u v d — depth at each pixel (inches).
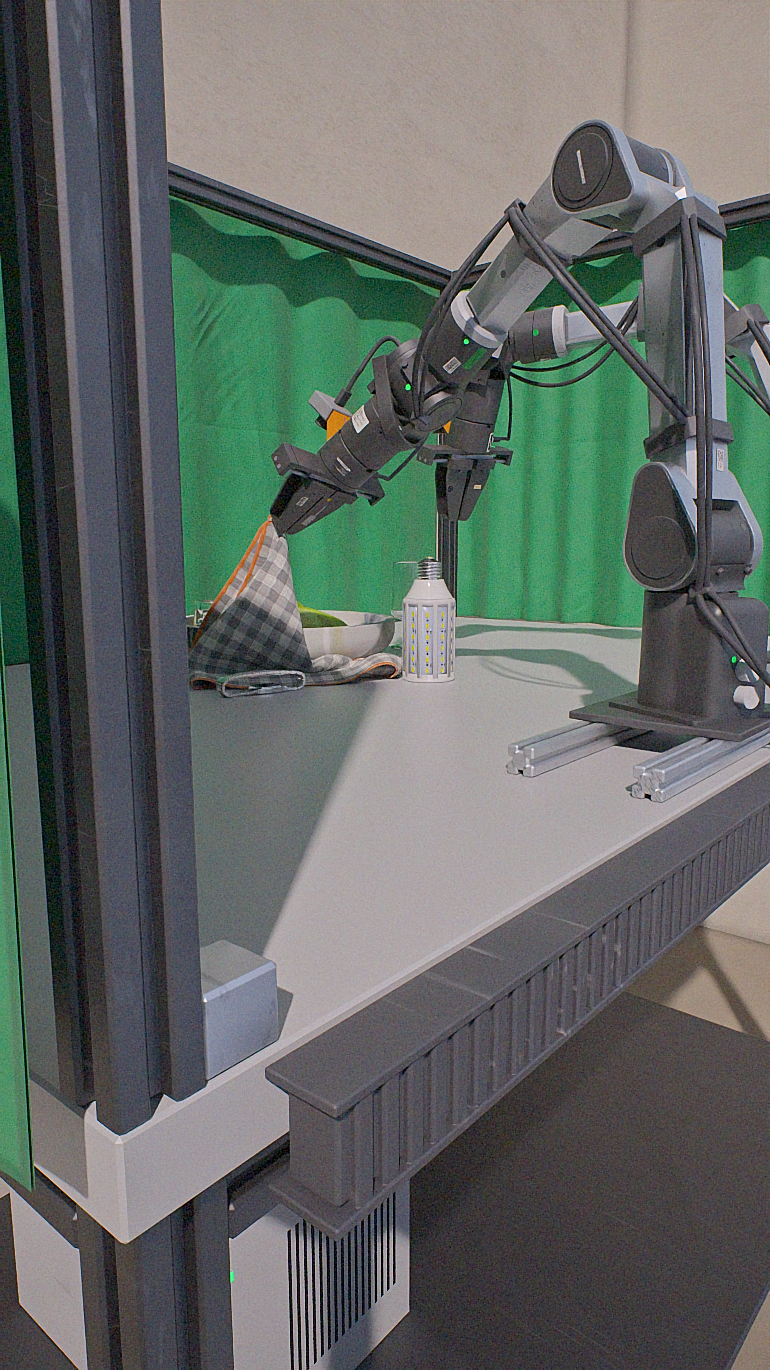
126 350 8.43
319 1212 10.33
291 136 56.61
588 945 14.68
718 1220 43.10
